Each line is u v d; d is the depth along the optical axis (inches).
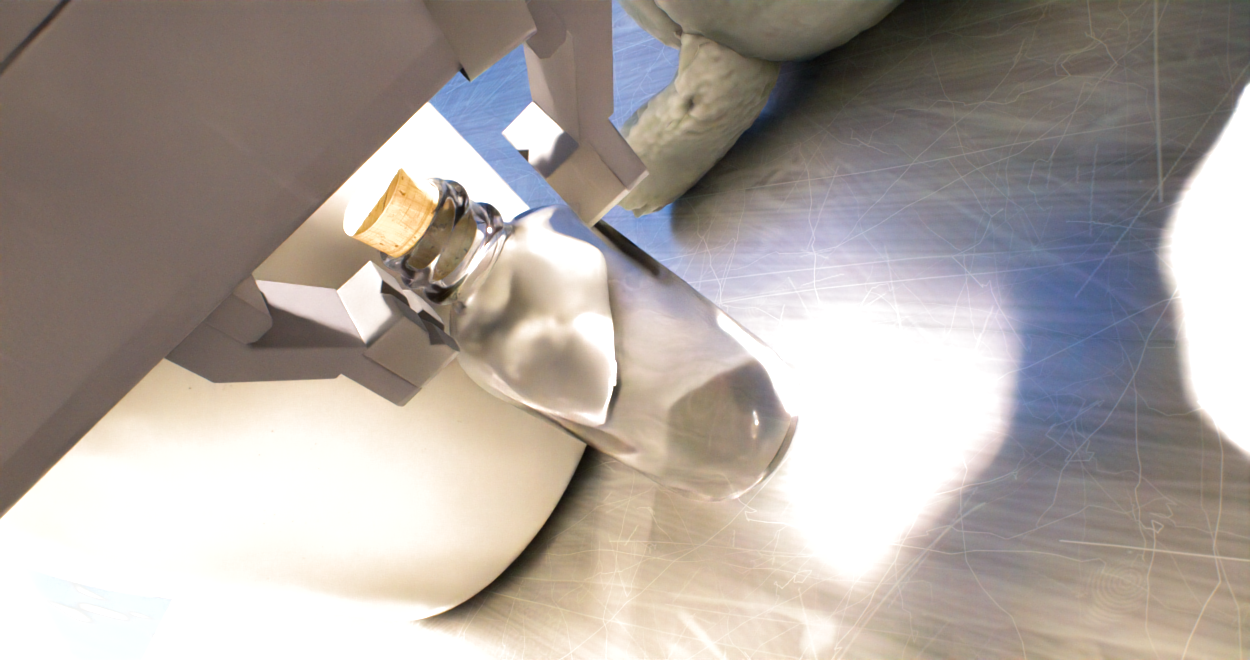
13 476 4.99
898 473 7.06
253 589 8.42
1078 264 6.81
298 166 4.72
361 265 7.40
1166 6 7.27
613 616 8.42
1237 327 5.86
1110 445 6.08
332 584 8.67
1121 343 6.33
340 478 7.74
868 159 8.78
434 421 8.10
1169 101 6.89
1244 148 6.34
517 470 8.94
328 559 8.30
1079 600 5.79
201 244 4.71
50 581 24.07
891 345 7.63
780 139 9.82
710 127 9.54
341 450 7.61
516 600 9.44
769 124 10.07
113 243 4.49
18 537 7.26
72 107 4.06
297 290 6.35
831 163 9.11
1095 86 7.40
